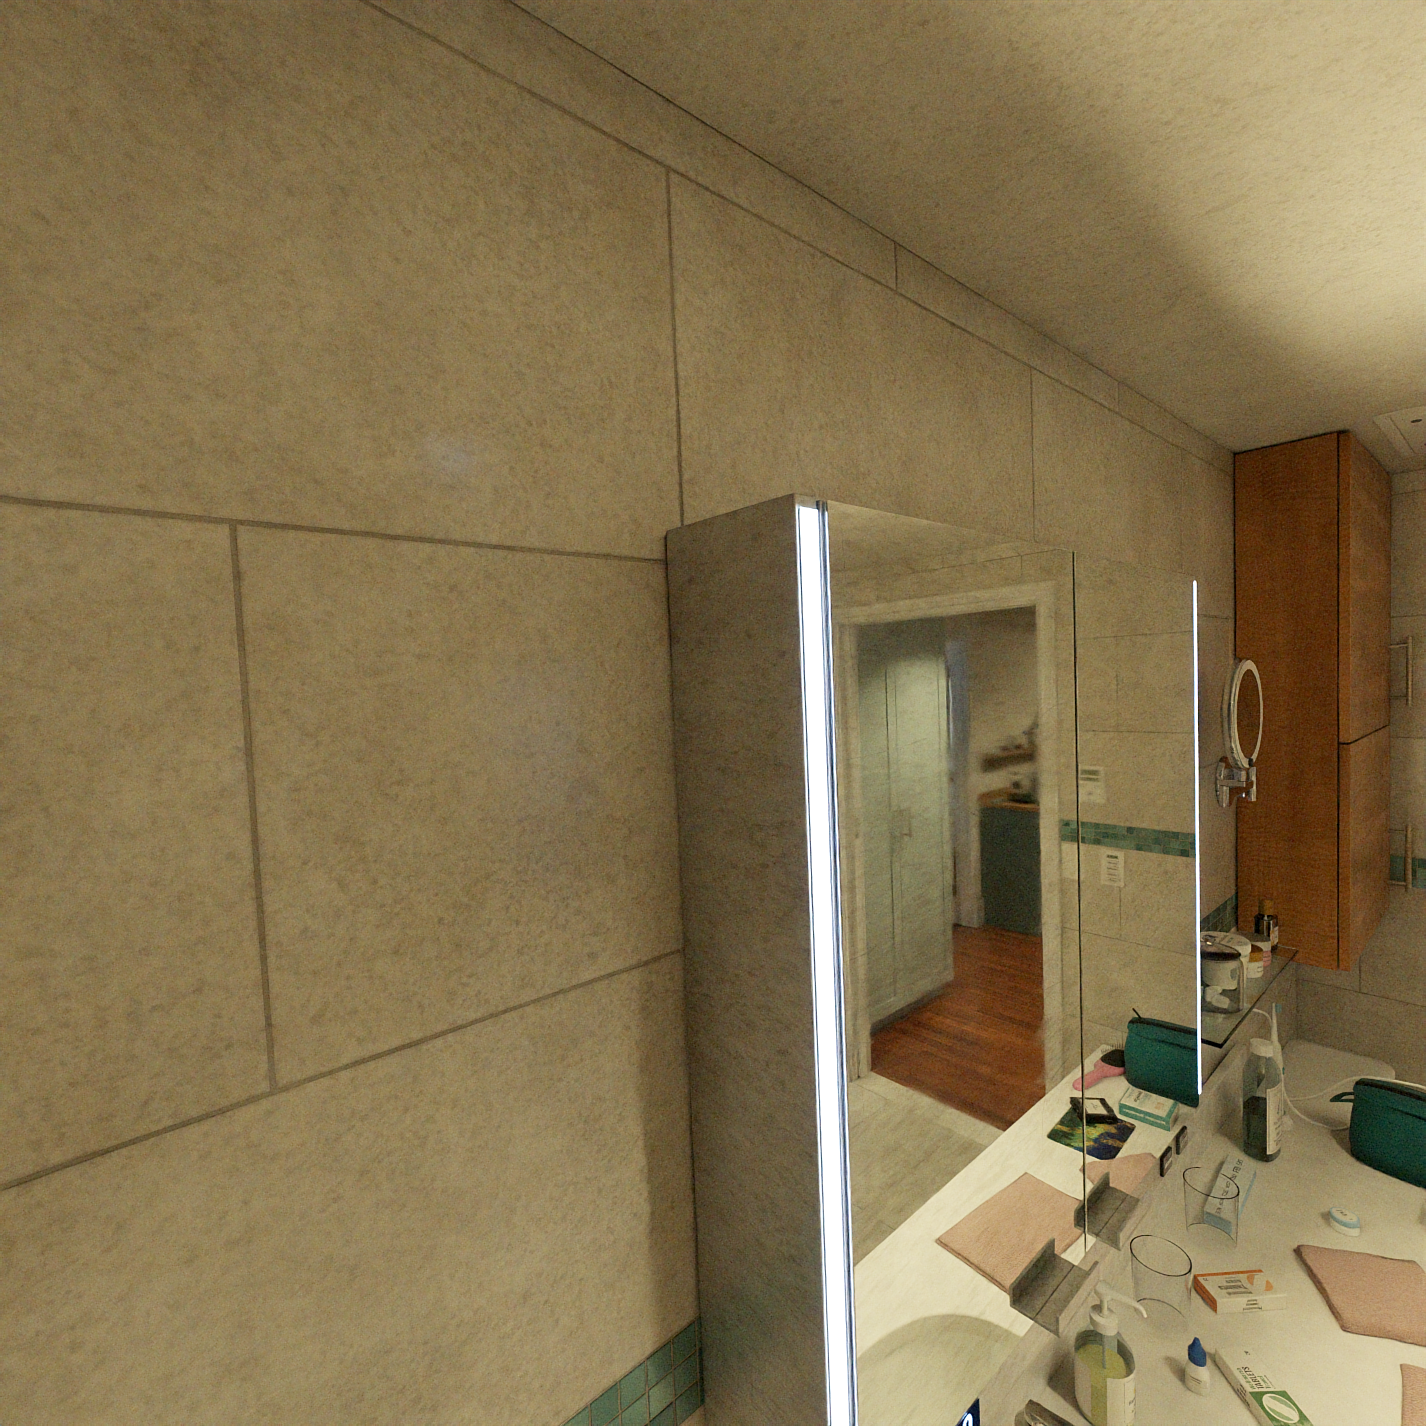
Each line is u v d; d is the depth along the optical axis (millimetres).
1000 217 722
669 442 563
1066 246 776
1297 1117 1502
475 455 461
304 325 397
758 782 497
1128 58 539
